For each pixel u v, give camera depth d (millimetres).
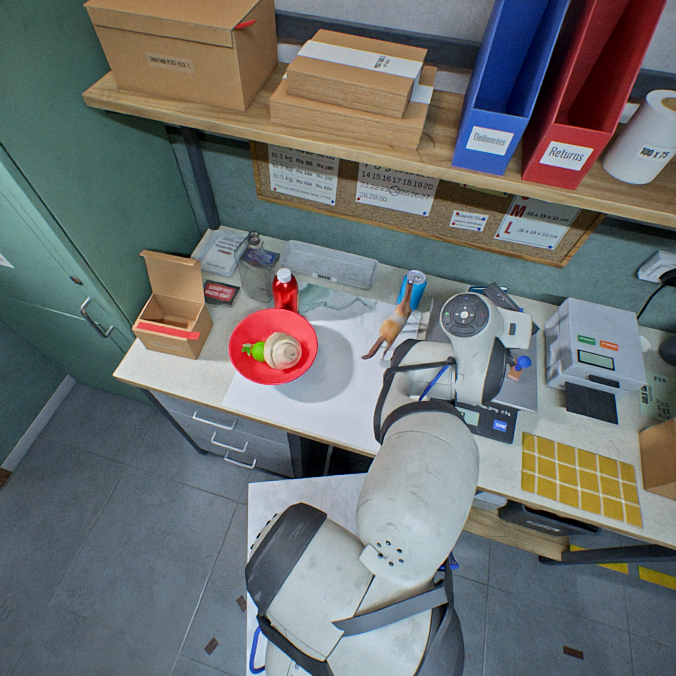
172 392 1012
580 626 1503
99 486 1725
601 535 1676
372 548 350
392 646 317
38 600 1500
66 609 1488
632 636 1491
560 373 986
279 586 339
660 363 1101
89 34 777
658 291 1010
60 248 866
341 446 966
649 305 1118
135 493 1714
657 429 930
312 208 1166
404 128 637
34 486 1717
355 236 1229
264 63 741
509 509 1456
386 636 320
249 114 707
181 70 678
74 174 828
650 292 1081
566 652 1459
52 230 815
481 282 1234
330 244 1290
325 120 663
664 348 1101
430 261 1224
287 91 667
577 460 945
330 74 631
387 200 1071
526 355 1033
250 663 443
